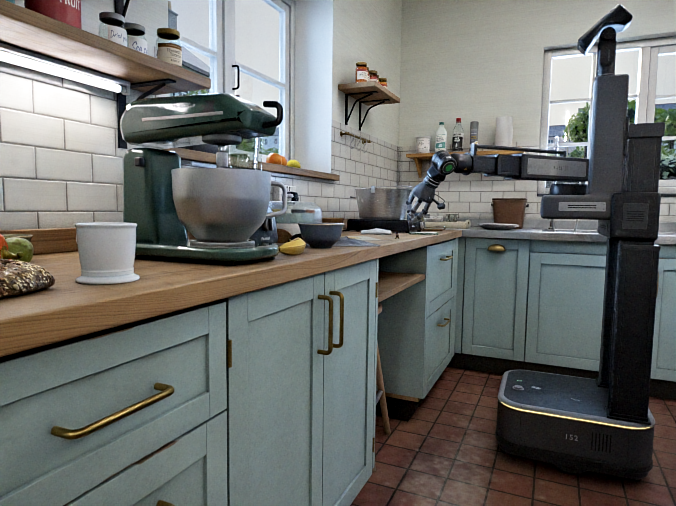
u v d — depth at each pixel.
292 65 2.631
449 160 1.697
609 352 2.092
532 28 3.247
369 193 2.450
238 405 0.909
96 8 1.267
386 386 2.331
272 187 2.091
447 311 2.696
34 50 1.044
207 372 0.829
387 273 2.221
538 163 1.853
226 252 0.952
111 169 1.334
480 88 3.414
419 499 1.691
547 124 3.316
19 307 0.549
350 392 1.443
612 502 1.688
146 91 1.404
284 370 1.076
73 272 0.841
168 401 0.750
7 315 0.508
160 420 0.727
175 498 0.775
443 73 3.512
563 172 1.906
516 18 3.283
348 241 1.557
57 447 0.583
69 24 1.020
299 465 1.164
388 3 3.332
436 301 2.427
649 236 1.687
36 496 0.554
